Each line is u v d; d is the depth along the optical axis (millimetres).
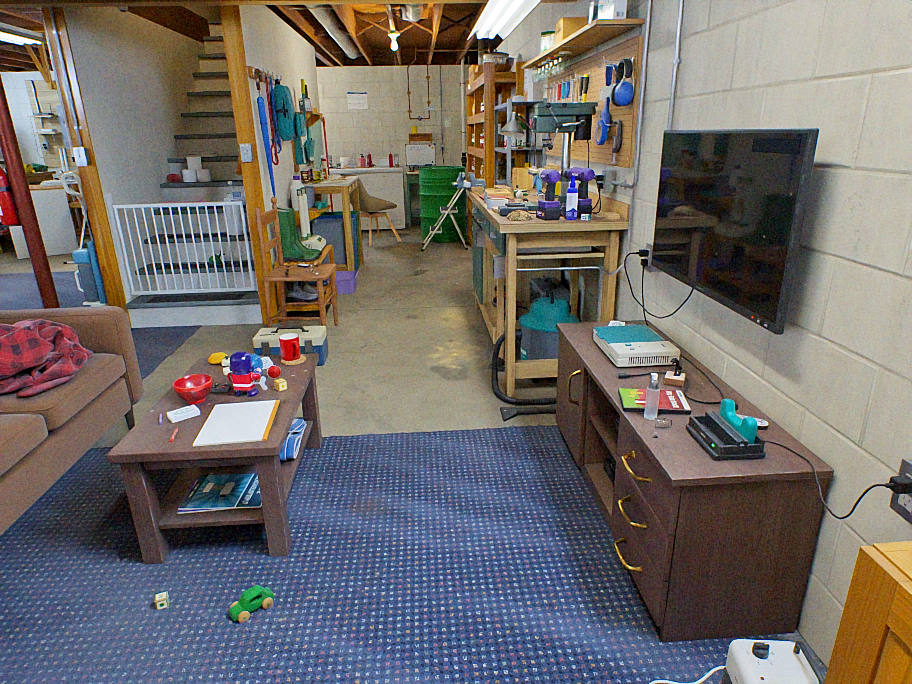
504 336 3191
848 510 1372
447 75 8360
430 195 7175
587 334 2354
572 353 2291
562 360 2462
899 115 1180
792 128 1376
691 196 1887
